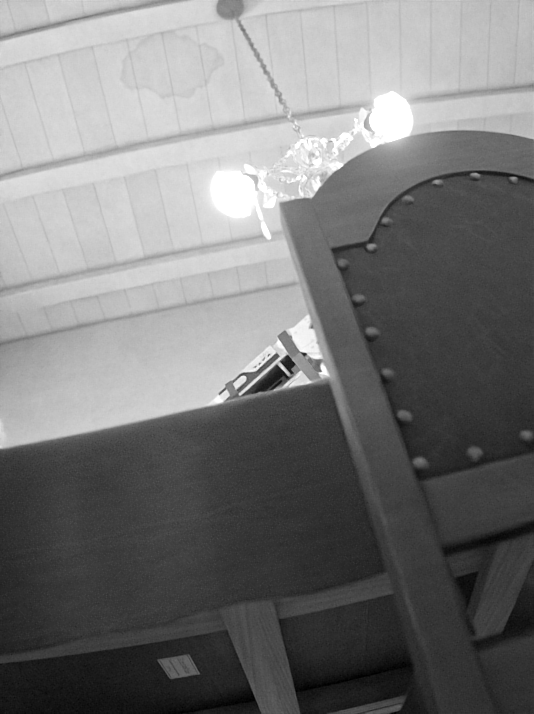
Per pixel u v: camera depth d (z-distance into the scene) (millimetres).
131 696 1065
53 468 618
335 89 4220
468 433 520
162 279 4868
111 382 4650
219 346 4801
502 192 693
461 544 467
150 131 4197
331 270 629
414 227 669
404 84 4267
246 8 3674
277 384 1191
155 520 564
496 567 776
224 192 1958
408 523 464
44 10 3541
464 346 571
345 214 683
